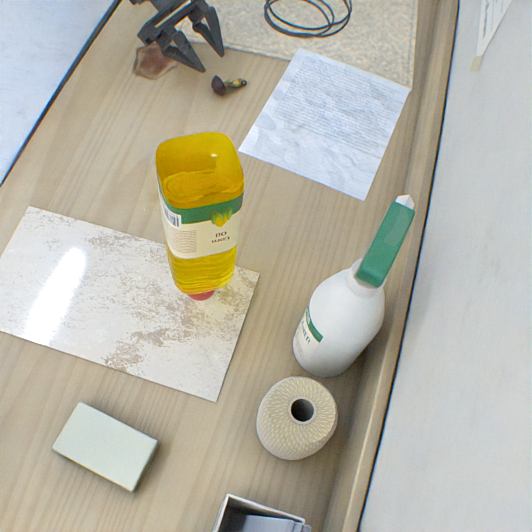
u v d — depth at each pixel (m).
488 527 0.279
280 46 0.876
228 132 0.810
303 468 0.643
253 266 0.731
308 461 0.646
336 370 0.651
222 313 0.704
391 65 0.871
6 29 0.964
